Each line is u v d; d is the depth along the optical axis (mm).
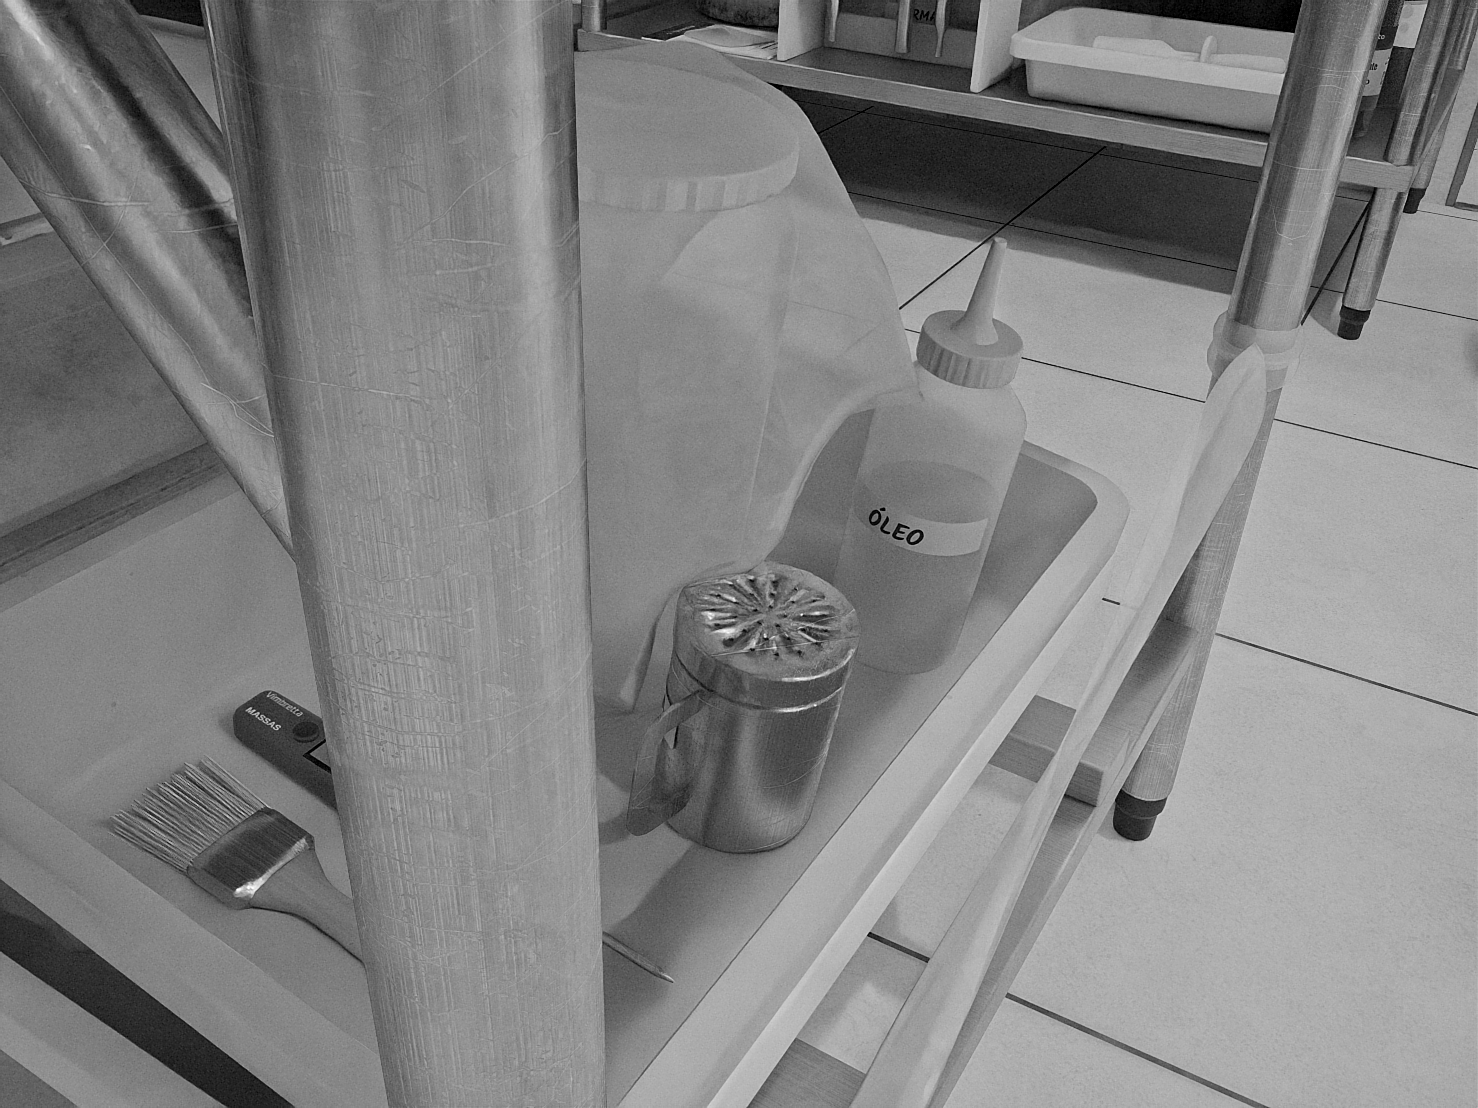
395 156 133
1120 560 1234
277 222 139
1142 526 1286
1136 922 867
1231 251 1949
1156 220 2054
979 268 1854
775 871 548
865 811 471
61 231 173
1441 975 839
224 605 570
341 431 150
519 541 162
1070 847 662
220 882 492
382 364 145
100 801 525
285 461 160
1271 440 1448
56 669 509
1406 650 1130
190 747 553
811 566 718
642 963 492
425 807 179
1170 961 841
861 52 1958
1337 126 663
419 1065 211
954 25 1912
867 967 829
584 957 210
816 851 560
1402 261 1939
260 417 170
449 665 167
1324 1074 775
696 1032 391
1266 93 1625
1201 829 941
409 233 137
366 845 188
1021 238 1964
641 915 521
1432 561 1251
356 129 131
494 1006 201
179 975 382
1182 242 1974
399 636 164
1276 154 681
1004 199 2114
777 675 494
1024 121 1755
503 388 151
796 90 2631
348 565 160
